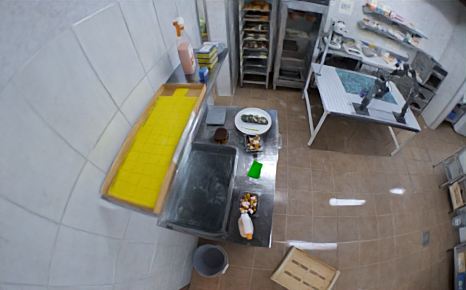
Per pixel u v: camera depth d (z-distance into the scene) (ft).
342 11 6.341
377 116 4.925
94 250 1.164
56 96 0.815
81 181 1.130
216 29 6.160
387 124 4.869
